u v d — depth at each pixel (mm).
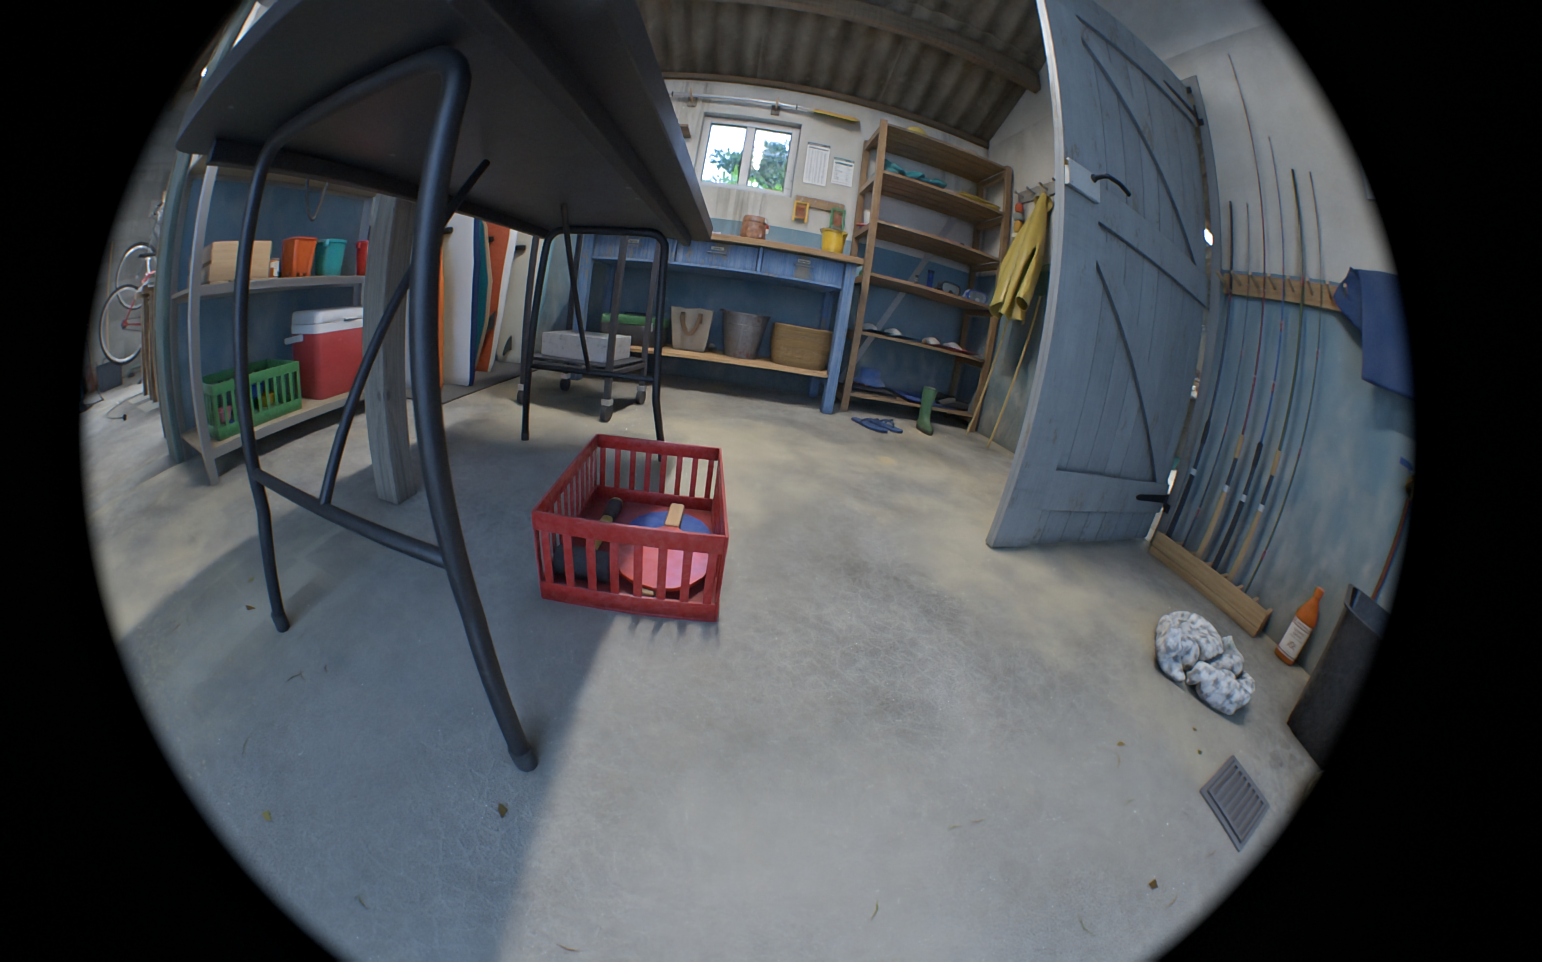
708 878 227
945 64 1800
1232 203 549
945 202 2286
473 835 197
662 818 291
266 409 729
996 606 723
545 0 141
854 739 424
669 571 695
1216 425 779
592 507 920
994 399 2404
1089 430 909
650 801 309
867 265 2251
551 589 592
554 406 1693
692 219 897
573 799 287
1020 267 1782
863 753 400
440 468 249
